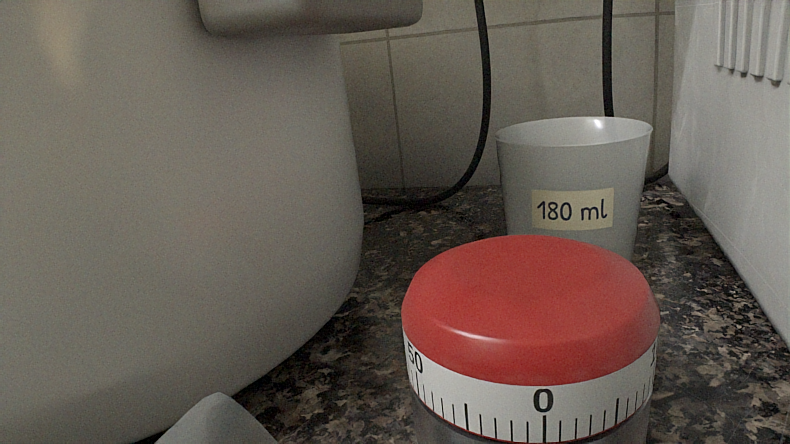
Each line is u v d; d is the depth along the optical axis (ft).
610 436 0.341
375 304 0.783
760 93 0.549
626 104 1.210
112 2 0.359
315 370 0.636
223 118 0.447
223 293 0.472
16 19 0.325
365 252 0.990
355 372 0.624
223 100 0.445
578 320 0.326
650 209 1.056
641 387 0.346
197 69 0.421
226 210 0.462
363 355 0.656
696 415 0.491
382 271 0.897
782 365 0.541
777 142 0.507
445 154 1.370
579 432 0.330
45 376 0.387
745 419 0.474
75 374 0.399
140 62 0.384
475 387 0.332
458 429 0.360
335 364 0.644
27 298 0.367
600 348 0.318
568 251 0.409
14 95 0.333
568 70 1.216
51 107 0.348
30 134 0.344
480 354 0.327
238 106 0.459
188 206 0.433
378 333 0.703
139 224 0.407
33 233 0.359
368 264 0.932
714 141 0.737
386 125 1.383
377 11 0.468
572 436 0.330
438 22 1.252
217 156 0.447
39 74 0.338
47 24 0.335
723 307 0.672
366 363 0.639
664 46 1.142
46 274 0.371
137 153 0.395
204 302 0.459
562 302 0.337
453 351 0.338
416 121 1.357
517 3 1.191
